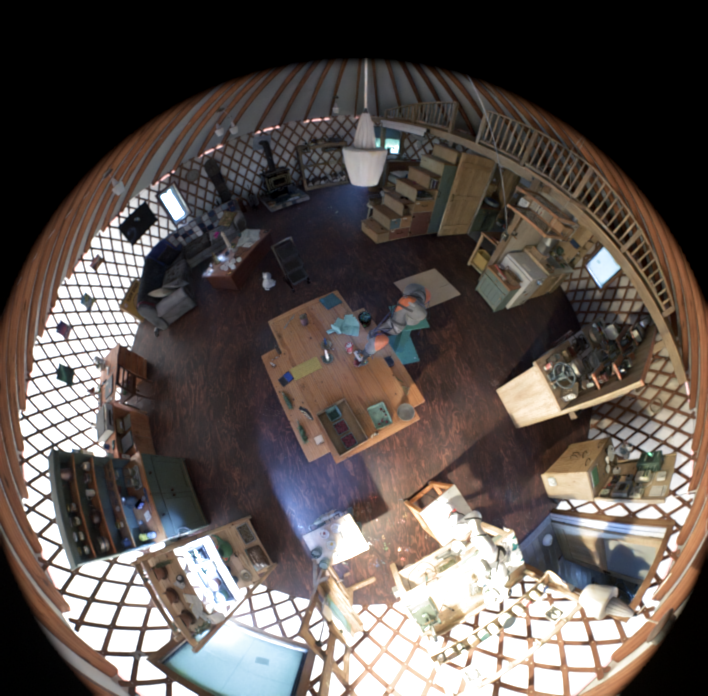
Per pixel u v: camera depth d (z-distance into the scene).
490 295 2.799
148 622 0.850
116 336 2.494
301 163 2.809
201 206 2.847
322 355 2.034
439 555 2.131
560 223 1.449
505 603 1.620
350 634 1.363
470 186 2.057
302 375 1.999
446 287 3.038
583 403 1.455
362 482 2.583
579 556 1.919
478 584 1.405
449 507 1.729
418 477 2.586
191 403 2.757
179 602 1.036
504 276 2.340
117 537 1.242
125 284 2.348
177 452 2.642
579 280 2.585
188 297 2.733
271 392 2.764
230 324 2.957
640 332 1.108
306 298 3.003
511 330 2.930
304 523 2.506
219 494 2.554
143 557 0.833
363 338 2.060
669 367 0.870
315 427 2.230
